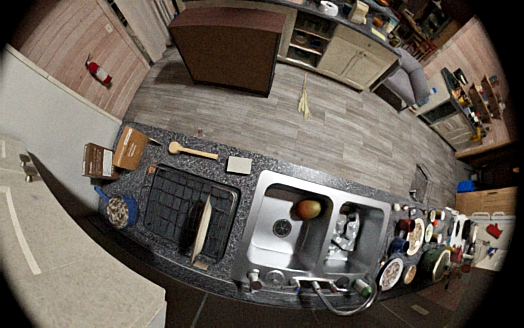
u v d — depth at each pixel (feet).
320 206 2.313
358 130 5.489
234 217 2.031
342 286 1.746
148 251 1.881
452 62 2.293
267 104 5.623
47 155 0.916
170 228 2.002
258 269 1.913
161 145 2.241
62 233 0.259
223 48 3.637
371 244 2.083
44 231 0.188
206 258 1.947
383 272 1.751
